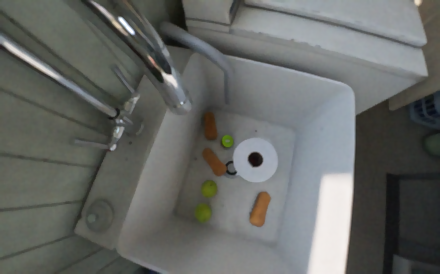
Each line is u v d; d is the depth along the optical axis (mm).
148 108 386
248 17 389
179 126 478
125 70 357
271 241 563
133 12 68
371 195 1097
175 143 479
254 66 429
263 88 505
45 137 226
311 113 549
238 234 573
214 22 387
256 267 386
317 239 367
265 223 581
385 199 1084
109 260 467
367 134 1234
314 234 384
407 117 1270
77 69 249
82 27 235
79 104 269
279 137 677
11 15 152
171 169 495
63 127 251
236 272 344
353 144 347
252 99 579
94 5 58
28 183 214
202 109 661
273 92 508
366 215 1058
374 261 970
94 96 234
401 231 1016
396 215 1045
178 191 610
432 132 1224
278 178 628
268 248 528
